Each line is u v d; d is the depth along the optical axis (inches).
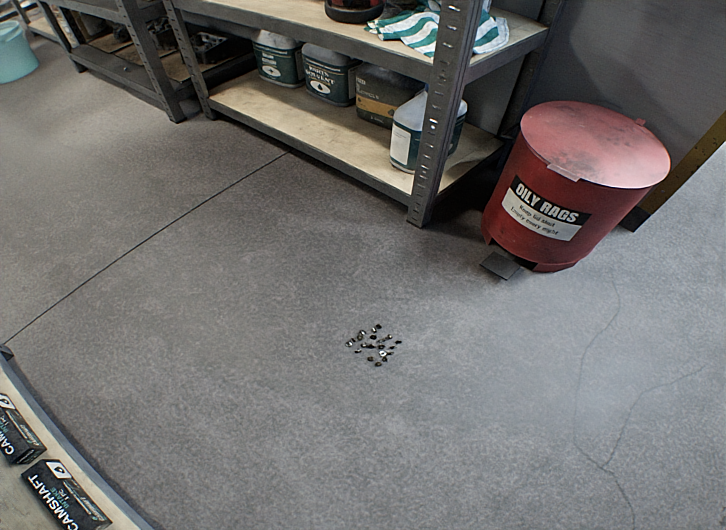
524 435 33.35
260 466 32.21
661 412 33.78
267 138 52.67
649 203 40.34
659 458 31.51
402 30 27.69
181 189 48.14
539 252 38.45
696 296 40.15
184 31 40.80
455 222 45.16
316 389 35.80
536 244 37.54
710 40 23.86
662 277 41.45
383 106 43.41
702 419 33.13
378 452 32.89
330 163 45.47
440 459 32.49
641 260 42.61
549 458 32.18
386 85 40.41
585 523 28.97
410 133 37.13
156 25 55.37
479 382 35.98
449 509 30.23
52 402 34.55
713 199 47.85
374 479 31.69
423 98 35.49
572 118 31.16
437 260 42.62
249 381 36.15
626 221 44.35
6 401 29.92
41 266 42.62
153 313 39.60
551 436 33.19
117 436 33.17
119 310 39.76
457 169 43.13
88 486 27.36
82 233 44.97
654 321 38.72
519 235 37.91
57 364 36.59
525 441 33.06
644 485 30.33
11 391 31.20
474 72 27.20
